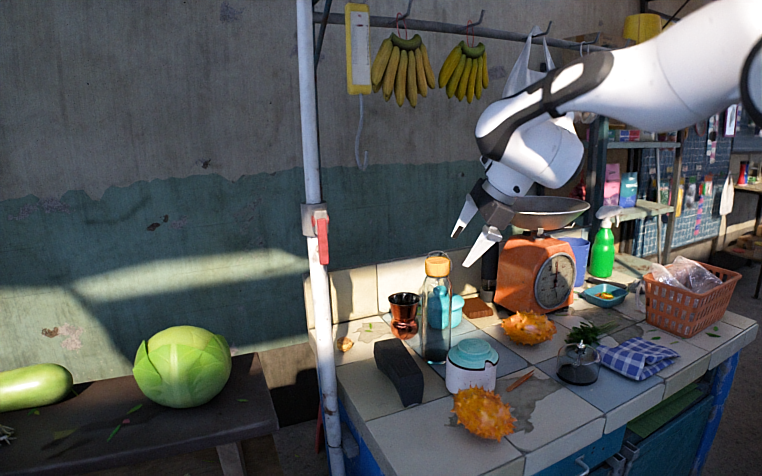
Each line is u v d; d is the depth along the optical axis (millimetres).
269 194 1554
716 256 3222
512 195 750
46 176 1206
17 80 1104
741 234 3381
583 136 2156
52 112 1174
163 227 1413
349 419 862
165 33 1272
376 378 852
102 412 619
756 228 3468
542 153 598
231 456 623
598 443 774
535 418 705
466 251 1232
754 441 1485
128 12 1205
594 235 1440
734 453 1442
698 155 2663
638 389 758
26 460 494
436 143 1808
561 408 726
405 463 617
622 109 444
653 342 927
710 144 2711
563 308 1142
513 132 573
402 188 1786
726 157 2870
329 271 1068
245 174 1500
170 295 1473
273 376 1726
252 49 1408
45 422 579
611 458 824
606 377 809
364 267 1101
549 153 598
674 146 2011
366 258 1788
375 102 1649
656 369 807
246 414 640
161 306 1467
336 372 876
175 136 1366
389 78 873
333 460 844
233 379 738
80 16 1144
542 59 1953
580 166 615
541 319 931
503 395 778
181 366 595
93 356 1388
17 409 586
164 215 1406
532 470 635
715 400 1027
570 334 965
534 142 591
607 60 438
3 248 1185
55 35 1124
